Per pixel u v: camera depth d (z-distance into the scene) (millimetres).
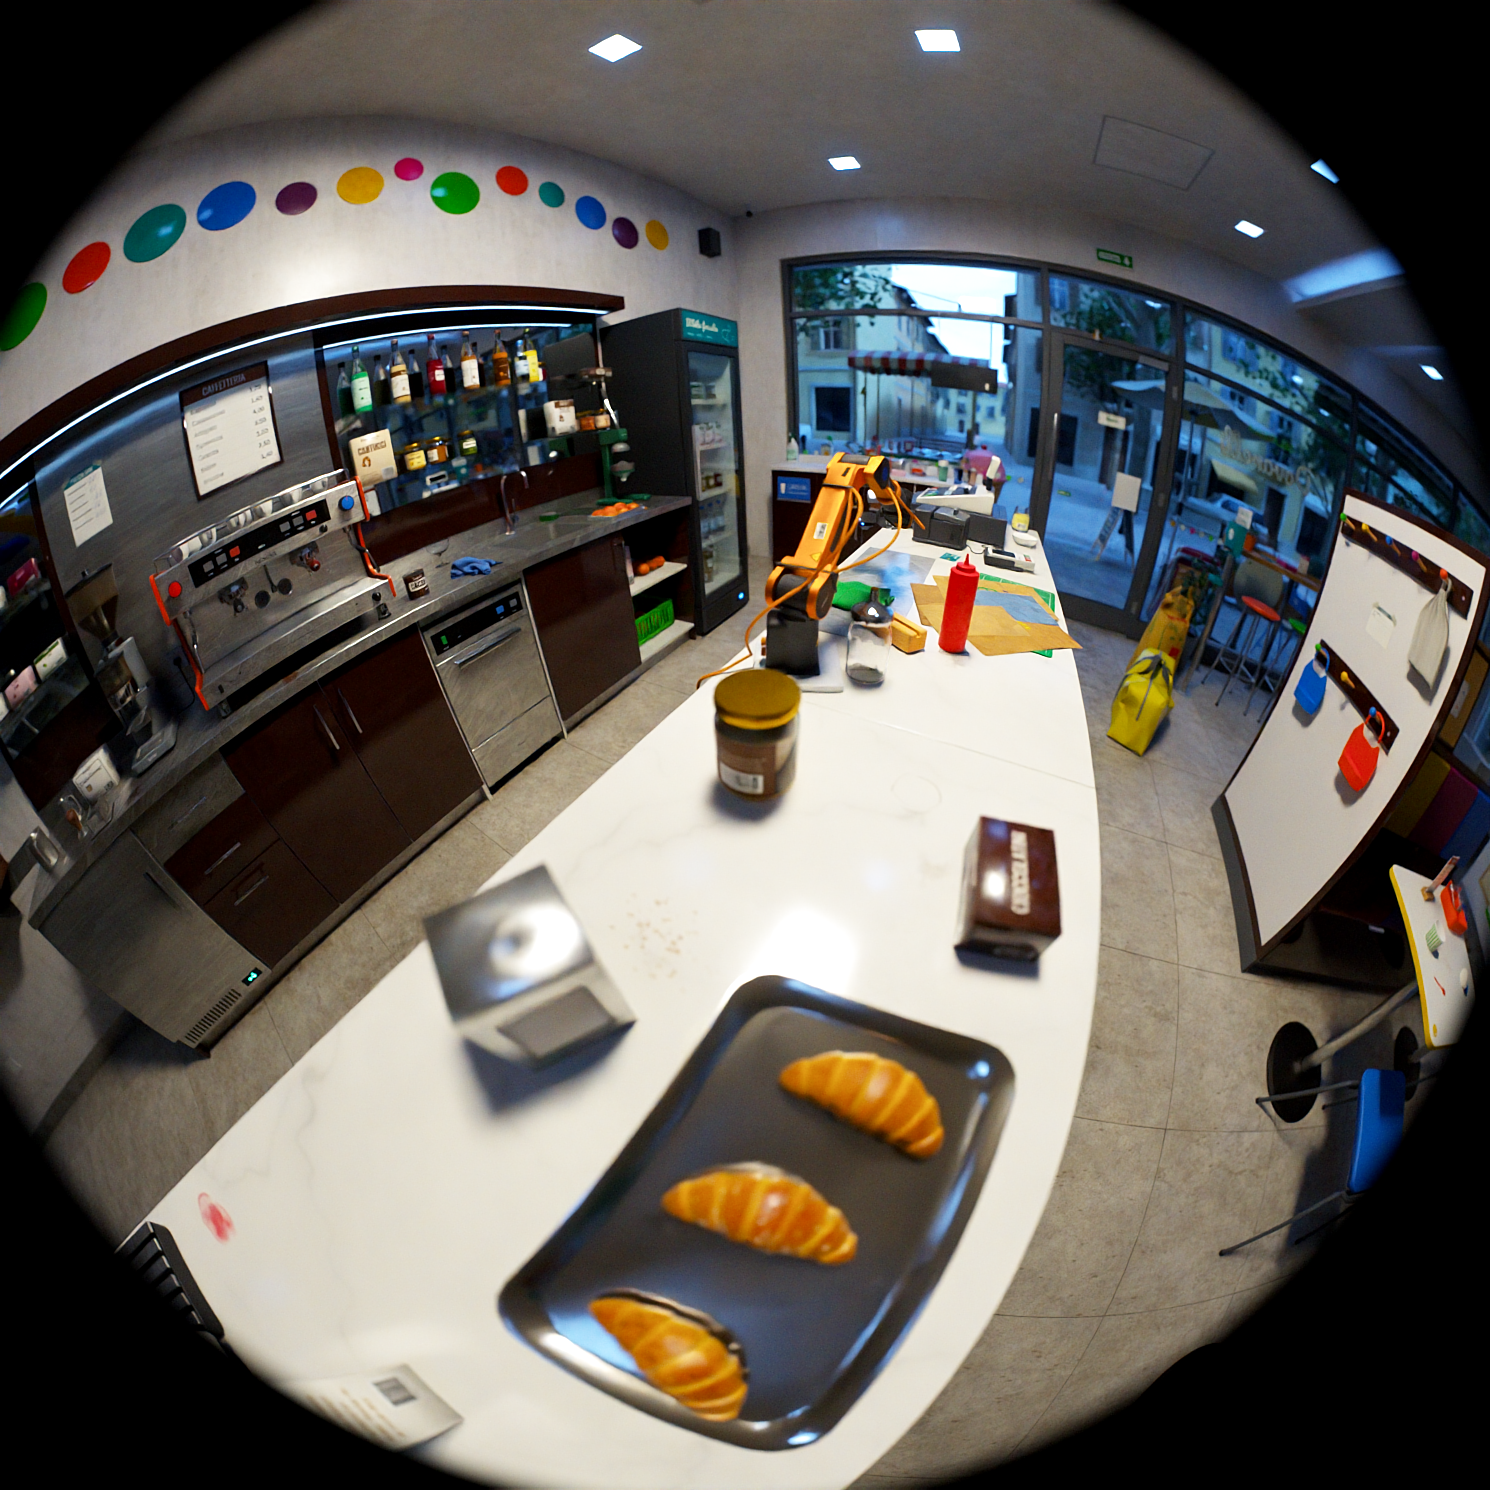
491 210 1174
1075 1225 387
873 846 480
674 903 440
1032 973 327
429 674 1420
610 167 1461
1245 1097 391
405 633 1299
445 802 1594
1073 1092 222
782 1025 327
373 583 1200
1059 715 636
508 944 260
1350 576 484
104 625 512
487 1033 232
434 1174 198
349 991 1057
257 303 646
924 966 358
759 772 512
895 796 537
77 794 498
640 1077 296
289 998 970
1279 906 677
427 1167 202
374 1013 314
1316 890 513
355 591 1159
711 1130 255
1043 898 333
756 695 501
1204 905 1018
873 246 2177
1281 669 2256
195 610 777
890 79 593
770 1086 283
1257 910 794
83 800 506
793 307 3000
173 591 608
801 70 633
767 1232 160
